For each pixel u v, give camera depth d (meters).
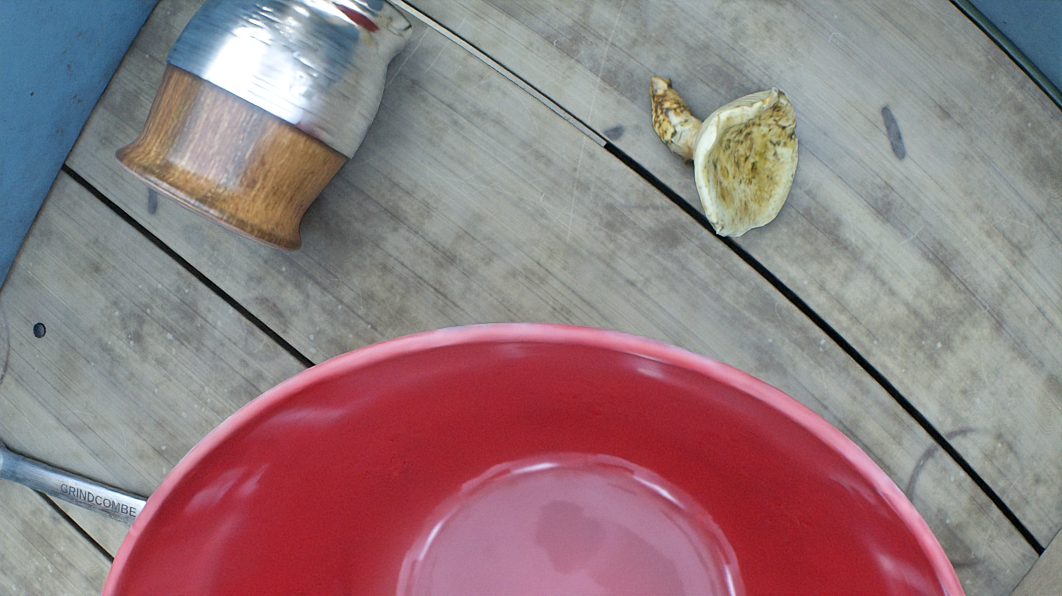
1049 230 0.283
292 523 0.334
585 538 0.369
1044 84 0.268
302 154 0.305
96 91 0.378
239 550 0.318
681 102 0.308
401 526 0.381
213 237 0.390
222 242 0.389
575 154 0.337
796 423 0.200
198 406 0.412
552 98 0.335
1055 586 0.288
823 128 0.305
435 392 0.295
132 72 0.382
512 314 0.360
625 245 0.341
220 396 0.408
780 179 0.309
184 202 0.298
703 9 0.307
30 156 0.370
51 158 0.386
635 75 0.323
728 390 0.214
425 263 0.366
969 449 0.315
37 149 0.371
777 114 0.292
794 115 0.296
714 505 0.341
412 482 0.365
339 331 0.384
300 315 0.387
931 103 0.288
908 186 0.300
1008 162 0.282
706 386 0.228
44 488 0.442
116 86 0.386
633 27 0.318
